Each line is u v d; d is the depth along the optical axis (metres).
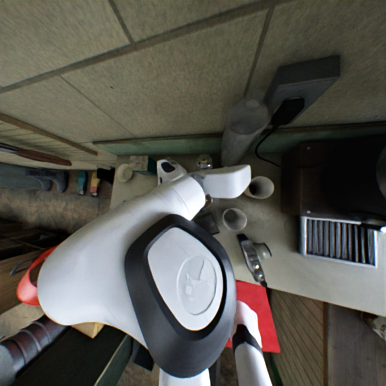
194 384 0.099
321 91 0.149
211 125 0.280
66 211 1.885
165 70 0.165
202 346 0.052
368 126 0.228
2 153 0.645
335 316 0.511
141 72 0.170
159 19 0.117
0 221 2.175
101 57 0.155
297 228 0.338
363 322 0.487
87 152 0.508
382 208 0.177
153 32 0.127
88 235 0.077
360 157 0.199
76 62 0.164
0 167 1.024
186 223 0.095
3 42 0.147
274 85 0.157
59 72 0.180
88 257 0.069
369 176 0.181
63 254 0.068
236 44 0.132
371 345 0.475
